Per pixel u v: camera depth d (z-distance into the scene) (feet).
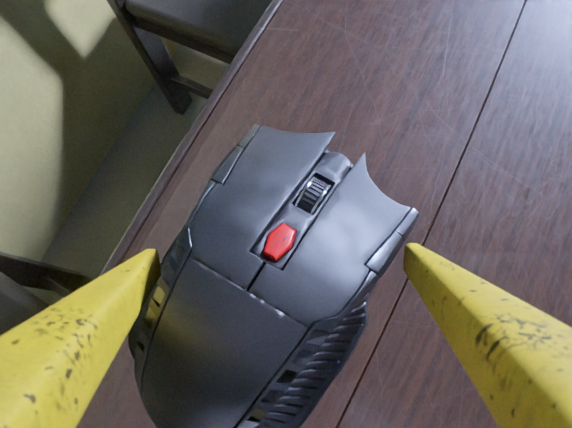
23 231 3.486
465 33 0.846
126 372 0.718
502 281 0.716
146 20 2.801
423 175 0.774
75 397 0.232
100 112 3.728
